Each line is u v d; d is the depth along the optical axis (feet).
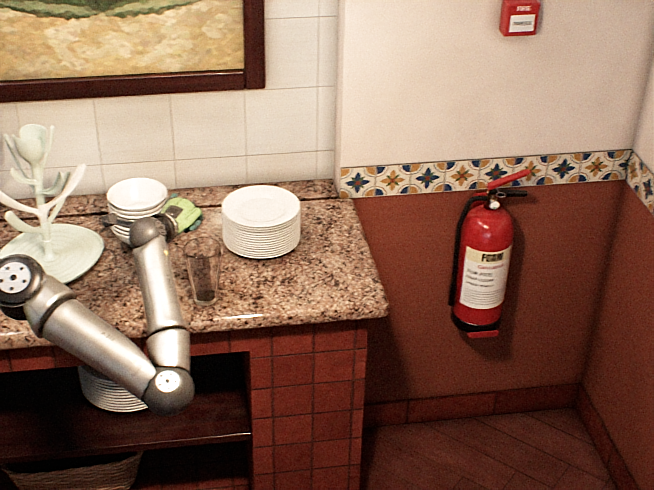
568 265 10.177
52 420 8.934
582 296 10.443
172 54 8.532
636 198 9.470
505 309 10.385
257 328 8.093
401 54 8.571
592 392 10.865
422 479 10.400
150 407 5.944
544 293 10.341
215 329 7.826
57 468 9.898
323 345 8.301
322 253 8.511
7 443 8.697
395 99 8.808
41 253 8.408
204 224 8.855
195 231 8.761
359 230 8.812
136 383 5.934
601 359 10.560
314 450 8.986
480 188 9.464
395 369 10.631
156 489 9.727
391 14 8.351
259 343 8.185
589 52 8.832
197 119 8.993
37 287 6.106
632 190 9.541
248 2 8.311
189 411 9.051
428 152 9.167
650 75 9.013
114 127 8.915
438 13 8.409
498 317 9.753
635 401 9.823
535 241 9.938
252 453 9.017
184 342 6.103
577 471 10.520
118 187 8.473
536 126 9.183
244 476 9.879
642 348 9.583
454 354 10.637
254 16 8.388
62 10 8.175
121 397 8.835
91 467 9.260
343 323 8.199
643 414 9.669
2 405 9.082
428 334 10.421
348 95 8.716
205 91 8.711
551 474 10.480
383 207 9.435
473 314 9.632
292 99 9.022
